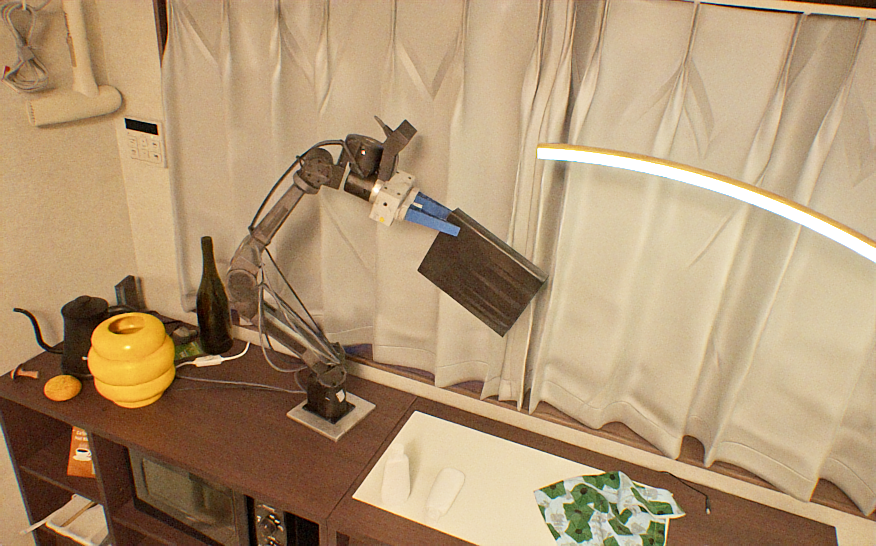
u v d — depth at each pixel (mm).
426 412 1568
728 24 1123
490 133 1373
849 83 1075
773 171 1221
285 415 1527
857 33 1057
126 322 1553
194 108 1616
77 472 1653
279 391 1603
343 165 1260
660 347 1403
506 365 1544
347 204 1552
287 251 1643
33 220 1579
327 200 1530
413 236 1528
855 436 1341
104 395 1477
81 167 1668
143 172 1762
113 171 1762
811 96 1156
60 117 1514
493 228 1469
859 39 1054
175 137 1634
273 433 1472
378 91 1449
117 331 1545
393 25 1328
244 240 1334
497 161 1398
